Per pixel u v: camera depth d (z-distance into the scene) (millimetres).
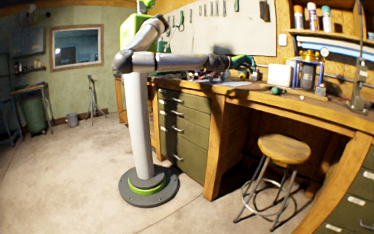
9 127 1610
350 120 307
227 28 1376
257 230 733
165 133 1363
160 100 1314
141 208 967
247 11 1150
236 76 1452
